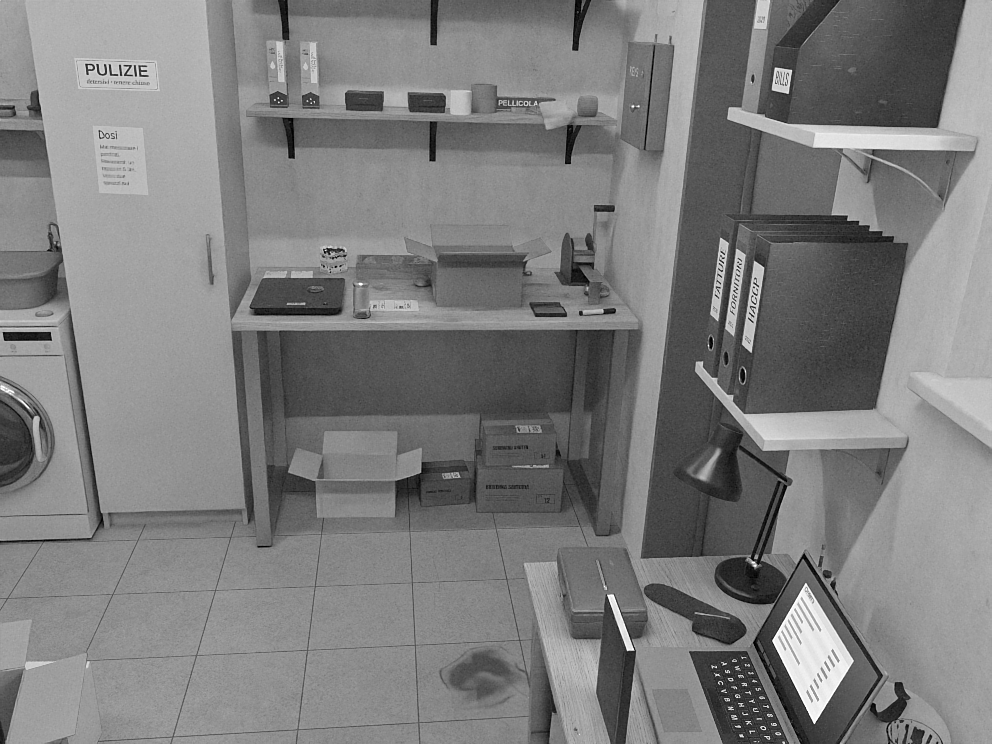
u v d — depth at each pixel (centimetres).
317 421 380.6
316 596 301.5
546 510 357.4
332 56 327.2
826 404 161.5
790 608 158.4
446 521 348.8
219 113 290.5
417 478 363.6
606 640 148.1
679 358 288.9
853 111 141.4
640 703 154.7
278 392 366.6
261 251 350.7
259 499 319.3
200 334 308.8
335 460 363.0
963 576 139.6
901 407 156.1
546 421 357.0
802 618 154.0
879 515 163.4
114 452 321.3
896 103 141.7
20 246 339.1
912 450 152.9
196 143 285.3
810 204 233.4
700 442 301.6
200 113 282.1
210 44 276.8
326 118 310.1
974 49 135.8
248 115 306.6
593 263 341.5
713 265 278.3
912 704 147.3
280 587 305.4
